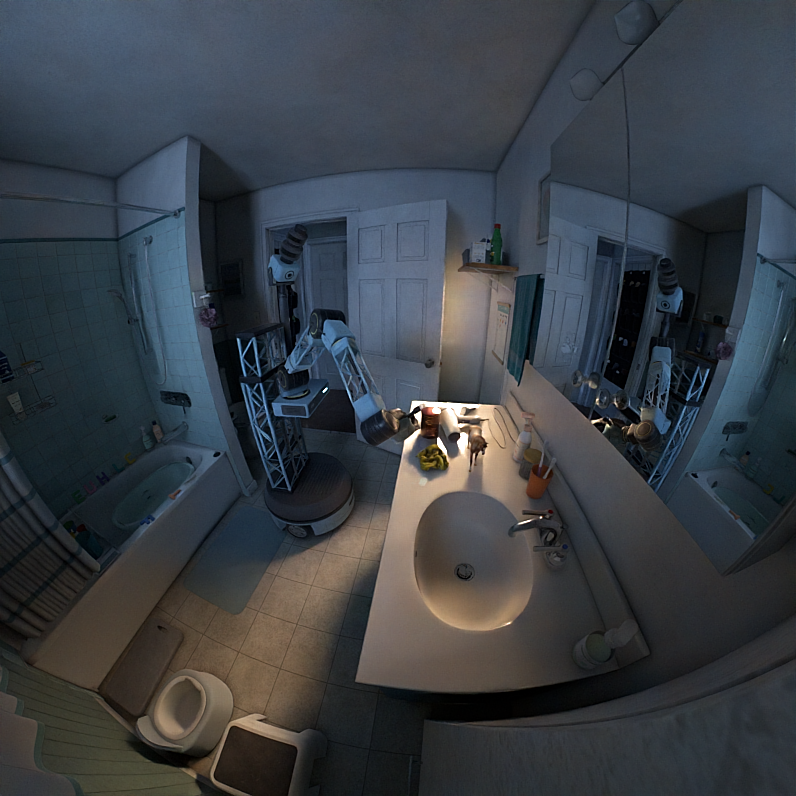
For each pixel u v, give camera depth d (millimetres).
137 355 1259
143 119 483
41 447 593
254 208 1722
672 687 62
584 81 276
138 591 659
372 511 1639
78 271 739
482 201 1601
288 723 469
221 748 260
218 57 364
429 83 665
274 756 289
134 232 921
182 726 308
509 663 309
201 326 1176
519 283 960
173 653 563
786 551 90
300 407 1183
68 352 759
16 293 422
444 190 1597
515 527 533
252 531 1355
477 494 774
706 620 153
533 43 387
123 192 819
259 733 343
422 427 1056
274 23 305
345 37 413
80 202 403
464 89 685
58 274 625
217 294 2018
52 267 581
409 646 355
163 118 536
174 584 886
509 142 1066
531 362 908
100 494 898
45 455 610
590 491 547
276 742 331
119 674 361
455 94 724
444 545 723
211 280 1907
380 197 1656
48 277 572
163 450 1405
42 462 588
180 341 1179
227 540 1251
